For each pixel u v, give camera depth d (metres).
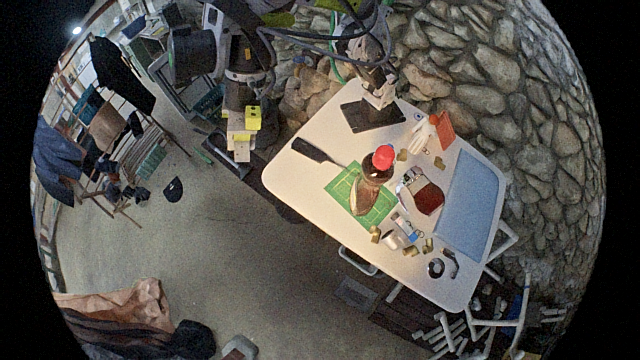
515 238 0.855
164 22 1.083
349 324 1.185
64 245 1.194
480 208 0.527
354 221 0.545
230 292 1.261
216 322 1.166
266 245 1.395
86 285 1.076
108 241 1.333
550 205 0.598
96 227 1.375
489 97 0.579
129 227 1.406
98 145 0.843
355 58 0.333
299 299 1.256
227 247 1.383
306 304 1.243
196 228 1.430
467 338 0.976
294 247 1.391
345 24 0.301
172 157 1.674
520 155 0.643
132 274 1.242
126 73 0.719
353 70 1.002
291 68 1.197
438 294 0.461
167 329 1.018
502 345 0.876
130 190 1.161
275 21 0.197
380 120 0.658
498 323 0.749
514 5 0.225
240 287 1.278
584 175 0.322
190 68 0.168
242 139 0.271
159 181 1.582
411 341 1.037
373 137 0.644
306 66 1.081
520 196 0.783
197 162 1.647
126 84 0.745
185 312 1.173
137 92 0.858
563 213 0.551
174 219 1.452
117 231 1.382
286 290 1.279
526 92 0.442
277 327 1.176
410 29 0.603
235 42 0.194
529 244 0.844
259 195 1.532
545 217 0.660
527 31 0.266
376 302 1.239
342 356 1.090
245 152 0.262
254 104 0.279
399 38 0.706
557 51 0.185
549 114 0.392
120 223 1.415
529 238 0.835
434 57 0.626
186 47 0.149
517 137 0.594
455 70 0.609
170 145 1.728
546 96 0.361
